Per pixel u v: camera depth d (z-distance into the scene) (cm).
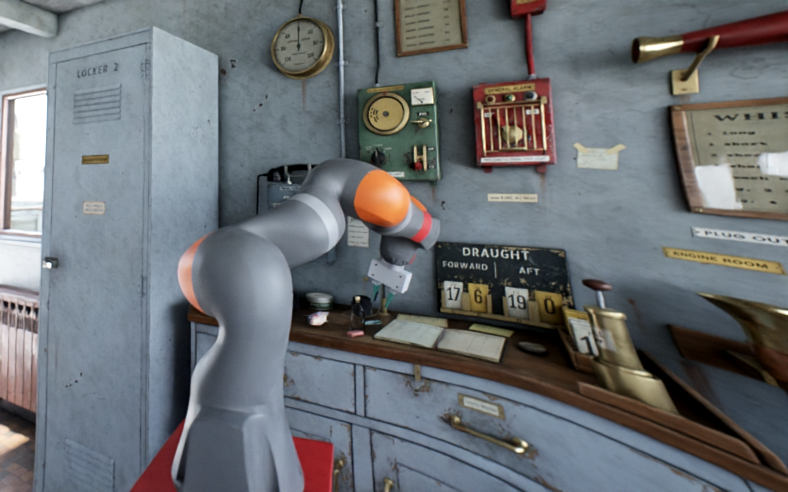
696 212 128.5
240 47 207.7
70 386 181.2
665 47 124.5
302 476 82.6
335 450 130.9
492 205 149.7
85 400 176.1
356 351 128.4
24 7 261.4
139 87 173.5
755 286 126.7
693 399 110.4
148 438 158.3
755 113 127.7
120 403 166.4
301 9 192.7
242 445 72.7
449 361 115.7
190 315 159.7
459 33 158.6
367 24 177.1
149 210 166.1
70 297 185.0
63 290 187.6
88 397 175.4
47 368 189.4
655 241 131.5
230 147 206.4
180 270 90.7
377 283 145.4
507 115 142.2
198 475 74.5
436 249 156.5
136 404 162.3
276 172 183.6
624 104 135.6
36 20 267.8
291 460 80.6
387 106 159.8
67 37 274.8
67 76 196.9
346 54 180.7
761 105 127.3
